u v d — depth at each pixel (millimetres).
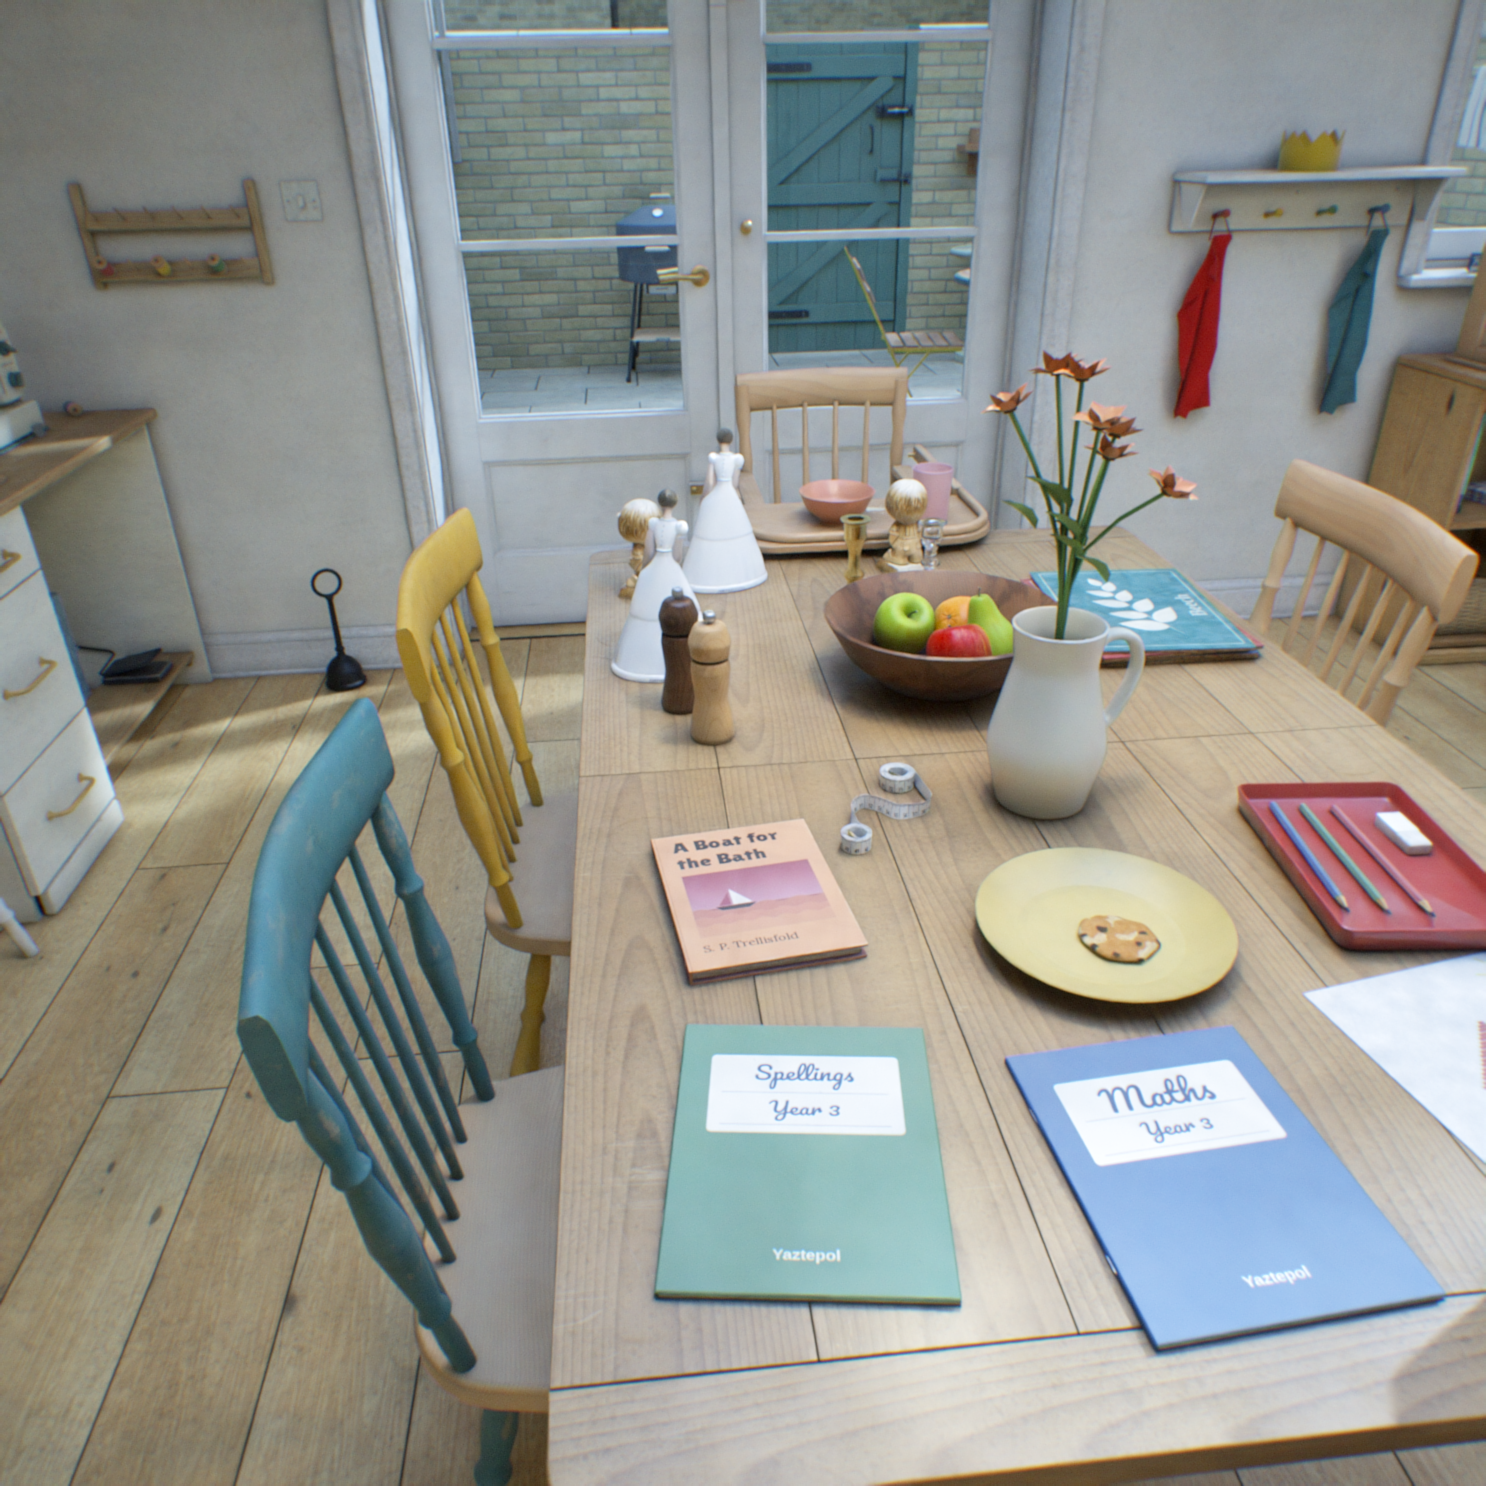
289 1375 1428
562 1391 629
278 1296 1525
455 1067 1893
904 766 1198
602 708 1368
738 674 1445
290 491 3066
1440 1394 617
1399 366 3154
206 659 3223
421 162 2937
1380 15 2780
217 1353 1456
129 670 3033
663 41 2868
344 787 984
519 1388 940
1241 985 911
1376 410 3251
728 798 1179
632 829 1131
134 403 2923
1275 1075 825
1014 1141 776
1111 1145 764
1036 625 1118
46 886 2263
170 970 2128
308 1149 1746
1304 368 3174
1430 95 2875
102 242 2745
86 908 2304
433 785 2711
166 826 2573
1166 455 3254
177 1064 1912
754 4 2844
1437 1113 789
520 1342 976
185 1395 1408
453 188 2984
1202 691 1376
